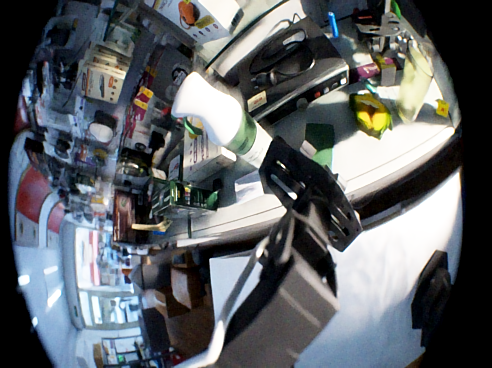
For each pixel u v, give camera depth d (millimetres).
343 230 159
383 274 226
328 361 261
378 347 160
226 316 83
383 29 94
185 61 418
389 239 232
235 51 422
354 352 215
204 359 66
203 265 1463
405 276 167
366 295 248
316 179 150
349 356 221
